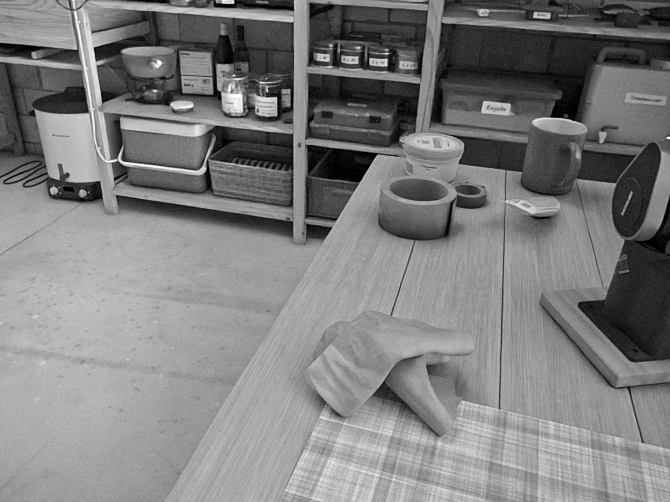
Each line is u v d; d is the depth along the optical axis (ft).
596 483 1.358
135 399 5.151
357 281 2.105
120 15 7.992
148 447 4.688
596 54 7.364
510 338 1.842
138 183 8.229
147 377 5.404
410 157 2.864
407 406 1.555
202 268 7.139
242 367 5.575
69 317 6.167
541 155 2.796
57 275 6.878
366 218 2.566
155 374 5.444
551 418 1.543
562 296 1.974
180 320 6.194
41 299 6.437
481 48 7.678
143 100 7.779
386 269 2.187
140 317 6.214
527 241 2.430
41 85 9.645
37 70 9.465
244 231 8.039
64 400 5.108
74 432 4.795
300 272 7.143
